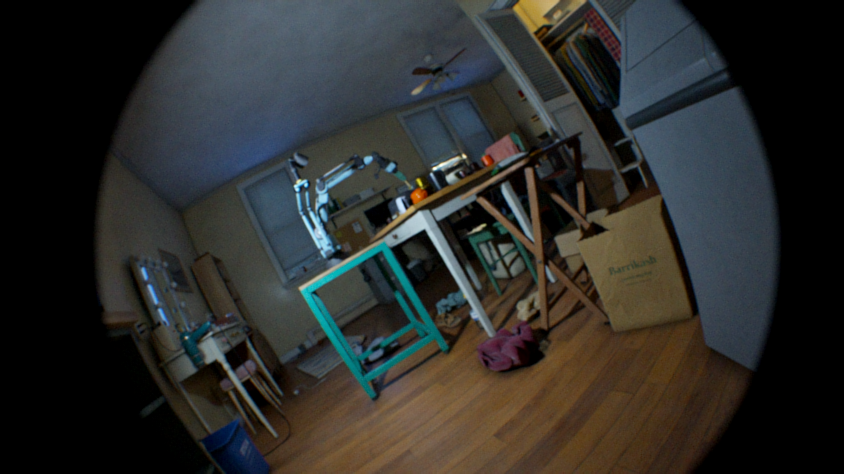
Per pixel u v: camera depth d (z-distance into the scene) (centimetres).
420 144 541.8
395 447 103.9
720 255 46.9
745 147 30.6
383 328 305.1
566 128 237.1
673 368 65.9
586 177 237.3
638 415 60.5
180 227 338.9
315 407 183.0
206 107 231.9
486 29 228.9
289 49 237.0
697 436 42.8
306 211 451.4
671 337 77.0
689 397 53.7
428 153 545.0
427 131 551.7
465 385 125.6
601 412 69.9
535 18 292.8
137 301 146.2
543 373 103.8
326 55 280.1
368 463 99.9
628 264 88.0
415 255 503.8
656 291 84.5
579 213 137.8
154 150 222.8
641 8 45.5
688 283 83.5
